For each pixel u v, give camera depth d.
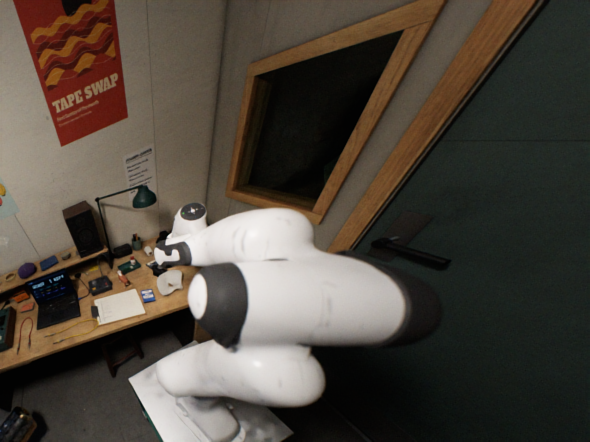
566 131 0.370
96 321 1.108
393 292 0.179
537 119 0.388
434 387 0.657
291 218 0.239
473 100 0.438
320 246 0.827
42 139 1.033
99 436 1.305
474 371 0.569
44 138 1.032
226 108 1.005
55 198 1.239
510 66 0.393
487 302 0.510
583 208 0.379
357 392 0.898
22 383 1.808
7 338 1.169
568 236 0.399
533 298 0.453
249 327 0.218
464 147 0.466
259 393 0.237
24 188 1.172
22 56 0.836
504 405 0.541
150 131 1.089
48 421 1.486
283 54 0.708
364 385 0.859
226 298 0.218
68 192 1.229
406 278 0.182
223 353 0.288
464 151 0.468
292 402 0.219
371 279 0.187
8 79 0.873
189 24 0.855
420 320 0.172
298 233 0.235
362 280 0.187
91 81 0.920
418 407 0.715
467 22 0.415
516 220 0.440
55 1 0.759
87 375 1.648
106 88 0.944
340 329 0.189
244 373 0.247
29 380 1.806
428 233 0.558
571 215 0.390
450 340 0.590
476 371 0.565
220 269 0.236
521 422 0.526
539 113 0.385
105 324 1.070
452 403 0.632
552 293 0.432
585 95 0.348
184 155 1.199
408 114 0.520
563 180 0.386
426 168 0.524
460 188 0.489
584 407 0.443
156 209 1.404
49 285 1.300
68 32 0.814
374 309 0.179
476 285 0.516
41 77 0.885
